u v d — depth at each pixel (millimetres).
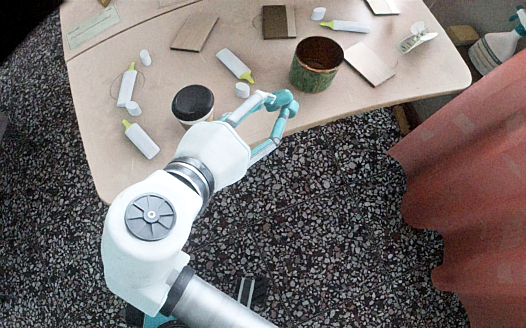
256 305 1347
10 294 1116
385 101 619
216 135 337
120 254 274
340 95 601
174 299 361
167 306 363
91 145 515
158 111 535
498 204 910
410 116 1359
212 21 518
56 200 1128
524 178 735
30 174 1079
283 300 1365
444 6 808
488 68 768
